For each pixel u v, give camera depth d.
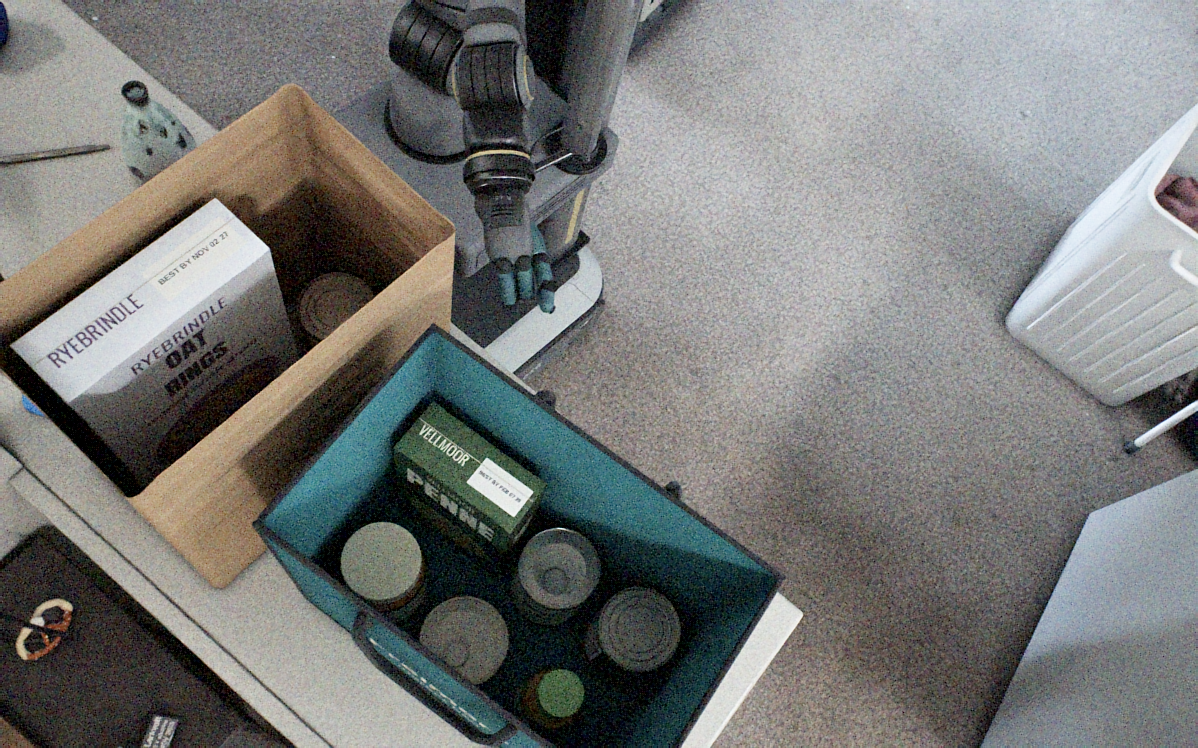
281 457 0.851
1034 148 2.559
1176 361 2.071
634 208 2.307
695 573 0.864
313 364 0.762
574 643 1.011
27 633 1.047
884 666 2.000
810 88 2.519
